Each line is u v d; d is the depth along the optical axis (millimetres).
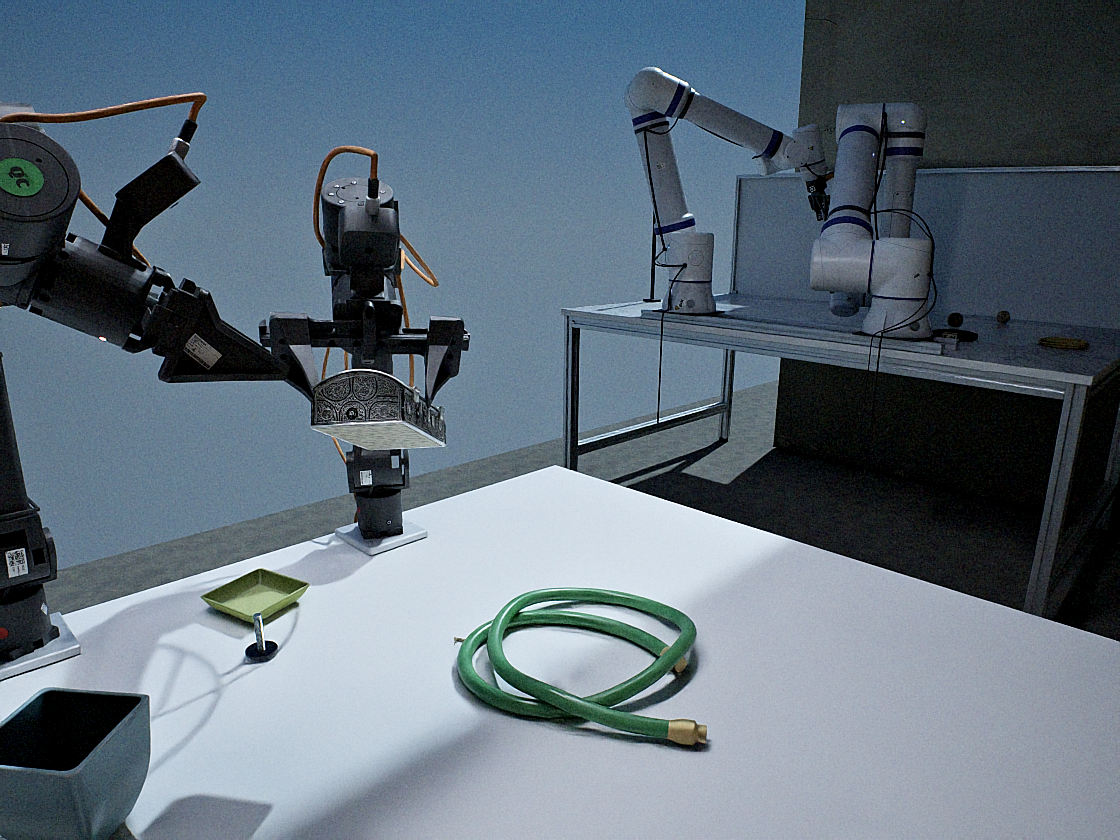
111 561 2522
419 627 787
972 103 2987
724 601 851
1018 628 788
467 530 1044
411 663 721
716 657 738
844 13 3290
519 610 786
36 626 699
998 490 3183
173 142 470
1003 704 657
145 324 415
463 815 530
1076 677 695
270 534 2783
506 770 577
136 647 733
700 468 3628
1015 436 3097
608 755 596
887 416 3490
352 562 938
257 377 486
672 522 1081
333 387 525
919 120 2328
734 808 539
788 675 707
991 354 2067
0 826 449
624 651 748
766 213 3724
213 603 791
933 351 2047
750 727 631
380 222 572
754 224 3783
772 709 655
